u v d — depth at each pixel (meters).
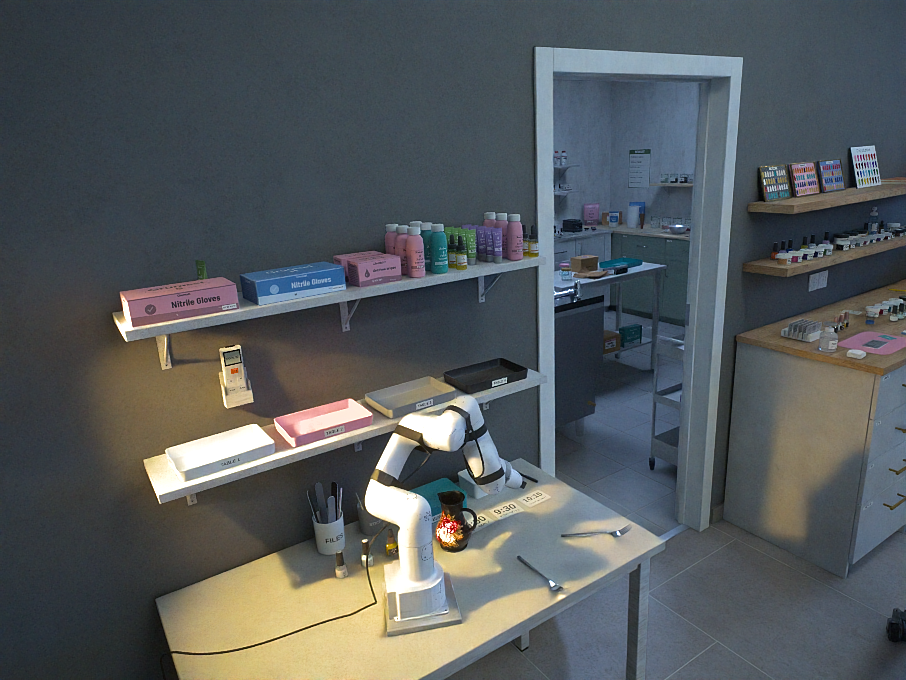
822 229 3.068
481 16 1.788
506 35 1.847
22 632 1.460
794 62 2.657
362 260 1.559
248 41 1.464
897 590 2.556
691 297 2.765
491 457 1.595
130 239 1.414
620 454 3.784
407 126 1.732
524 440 2.237
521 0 1.850
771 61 2.569
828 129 2.911
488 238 1.780
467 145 1.851
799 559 2.772
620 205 7.317
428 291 1.882
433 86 1.750
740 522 3.012
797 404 2.657
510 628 1.435
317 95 1.578
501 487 1.659
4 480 1.376
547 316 2.156
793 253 2.694
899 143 3.320
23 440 1.380
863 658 2.237
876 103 3.102
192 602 1.574
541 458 2.287
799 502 2.738
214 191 1.491
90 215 1.362
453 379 1.874
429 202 1.821
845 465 2.539
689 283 2.773
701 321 2.759
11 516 1.398
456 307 1.952
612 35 2.071
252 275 1.459
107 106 1.337
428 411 1.720
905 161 3.400
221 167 1.489
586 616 2.506
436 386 1.873
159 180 1.422
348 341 1.769
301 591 1.592
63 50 1.276
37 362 1.364
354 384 1.809
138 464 1.525
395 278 1.595
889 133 3.238
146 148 1.394
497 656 2.333
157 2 1.348
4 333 1.320
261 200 1.556
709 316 2.721
